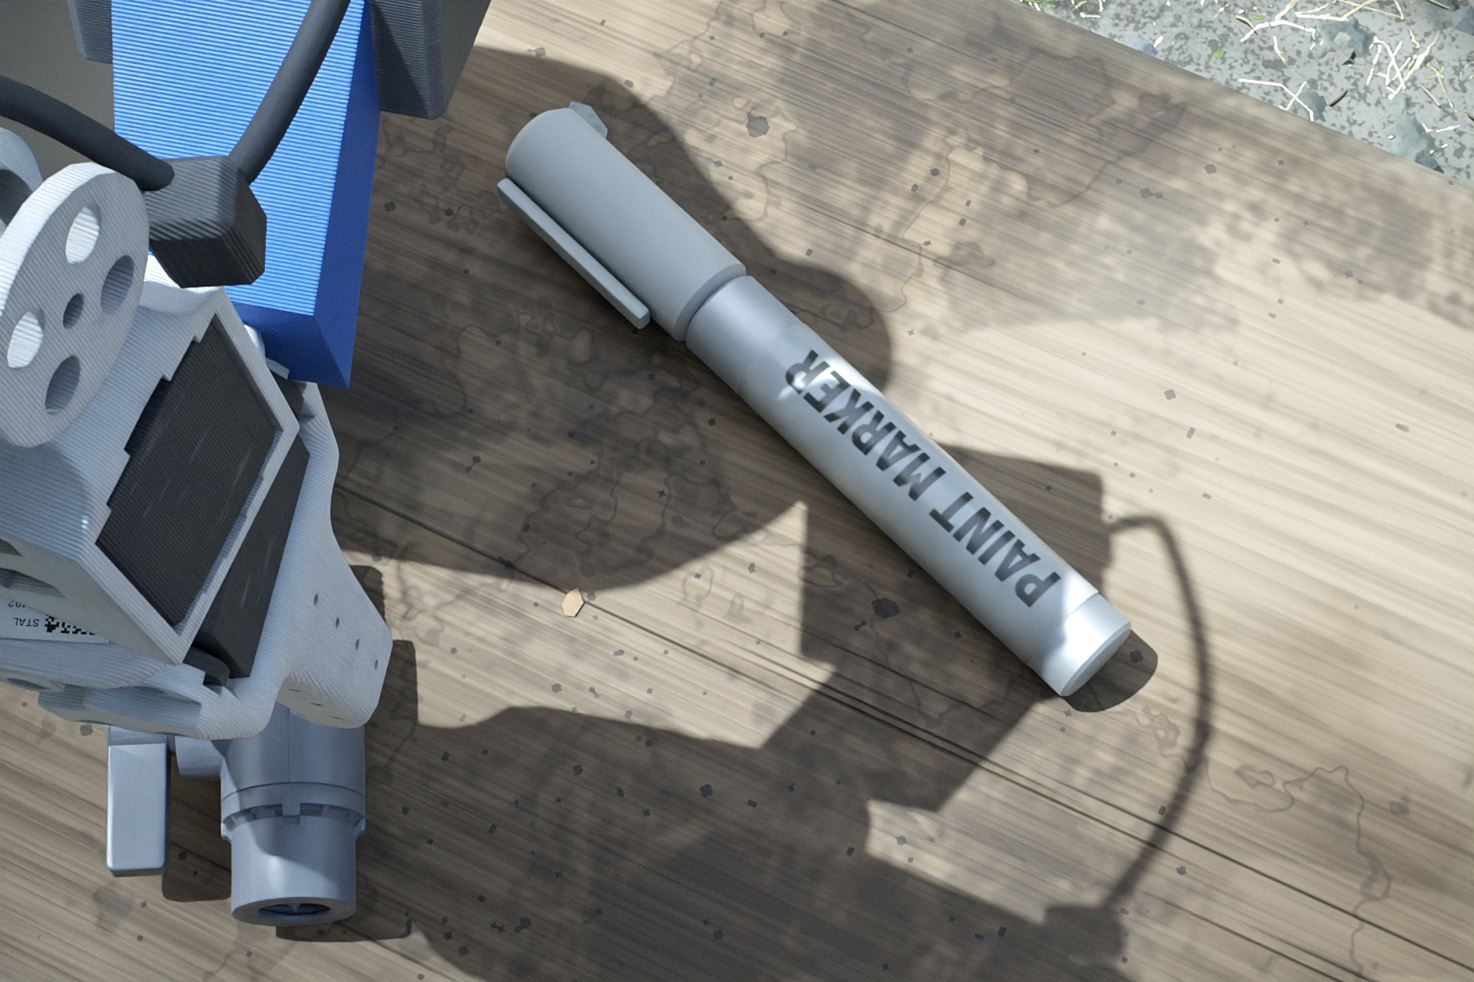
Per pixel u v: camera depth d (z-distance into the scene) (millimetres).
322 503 295
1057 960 385
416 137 442
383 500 414
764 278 432
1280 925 388
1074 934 387
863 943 385
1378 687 404
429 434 419
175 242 206
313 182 254
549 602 407
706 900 388
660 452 418
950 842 392
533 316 428
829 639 405
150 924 385
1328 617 408
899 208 438
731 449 419
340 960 383
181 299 219
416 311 428
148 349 214
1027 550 394
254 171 210
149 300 217
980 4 455
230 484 243
